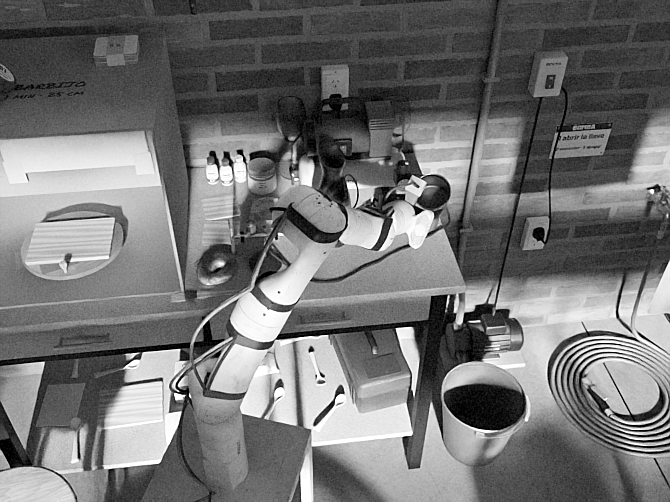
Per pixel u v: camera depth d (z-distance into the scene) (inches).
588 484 89.02
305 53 74.60
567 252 99.36
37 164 74.45
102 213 73.26
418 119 81.73
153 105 57.17
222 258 68.52
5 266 68.87
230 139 80.37
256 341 48.31
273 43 73.48
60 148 73.56
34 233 70.27
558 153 87.46
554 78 77.98
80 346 66.00
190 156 81.02
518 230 95.46
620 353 105.07
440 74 78.25
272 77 75.86
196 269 69.06
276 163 82.68
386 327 71.96
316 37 73.66
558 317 108.37
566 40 77.47
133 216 74.75
